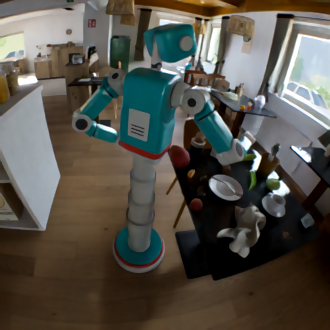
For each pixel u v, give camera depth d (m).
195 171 0.971
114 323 0.826
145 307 0.946
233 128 2.546
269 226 0.710
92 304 0.901
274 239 0.653
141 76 0.505
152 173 0.764
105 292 0.988
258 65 2.678
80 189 1.701
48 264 1.048
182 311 0.943
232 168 1.036
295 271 1.167
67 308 0.835
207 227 0.689
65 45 6.347
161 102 0.513
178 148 0.932
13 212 1.078
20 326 0.620
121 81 0.582
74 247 1.213
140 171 0.726
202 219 0.720
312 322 0.753
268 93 2.558
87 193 1.675
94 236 1.327
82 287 0.981
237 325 0.850
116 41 3.807
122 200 1.675
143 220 0.915
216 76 3.517
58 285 0.946
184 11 3.928
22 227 1.117
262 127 2.673
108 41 3.394
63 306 0.838
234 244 0.596
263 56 2.510
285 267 1.209
